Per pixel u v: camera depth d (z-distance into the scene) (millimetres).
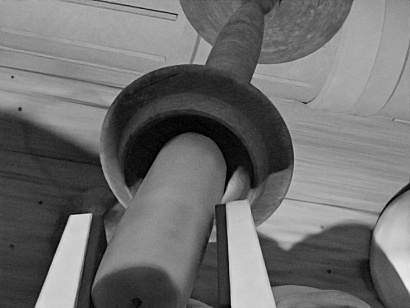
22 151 488
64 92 499
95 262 170
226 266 165
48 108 495
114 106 207
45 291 161
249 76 248
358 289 511
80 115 498
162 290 160
